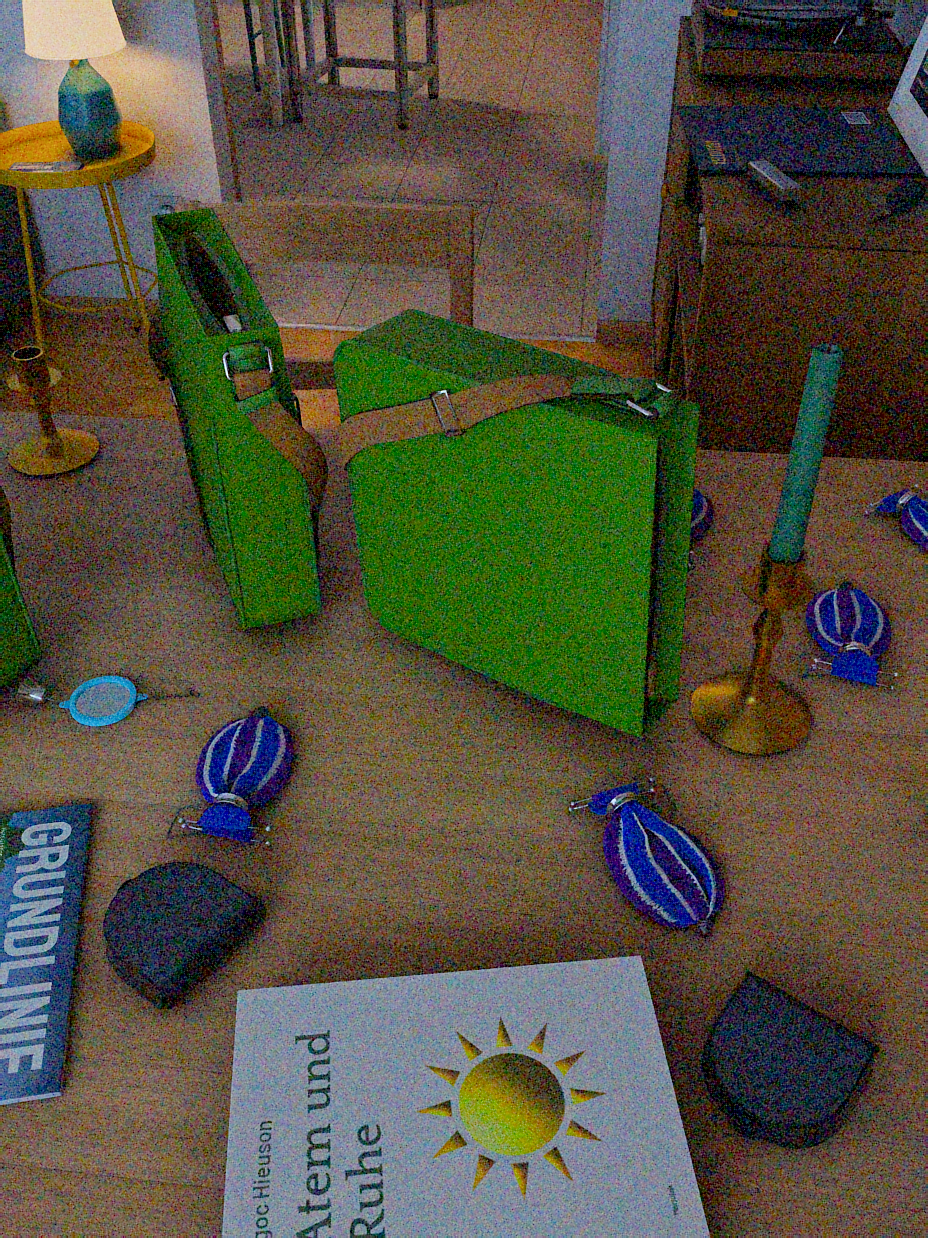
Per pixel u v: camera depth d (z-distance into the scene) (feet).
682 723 2.759
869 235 4.720
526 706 2.806
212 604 3.117
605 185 12.760
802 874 2.411
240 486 2.693
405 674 2.897
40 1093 2.026
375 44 17.679
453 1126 1.895
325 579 3.202
